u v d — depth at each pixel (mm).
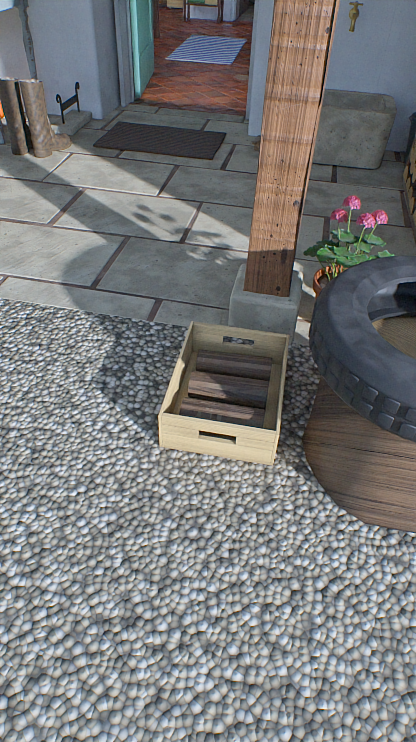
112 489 1249
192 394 1436
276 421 1316
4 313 1753
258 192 1403
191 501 1232
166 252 2096
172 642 997
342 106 2682
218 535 1169
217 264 2043
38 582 1073
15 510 1196
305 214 2414
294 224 1443
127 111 3463
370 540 1174
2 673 946
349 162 2819
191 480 1277
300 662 979
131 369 1569
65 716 900
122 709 911
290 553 1143
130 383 1524
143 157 2854
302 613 1047
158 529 1174
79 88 3219
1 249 2067
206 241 2178
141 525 1180
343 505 1223
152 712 909
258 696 934
